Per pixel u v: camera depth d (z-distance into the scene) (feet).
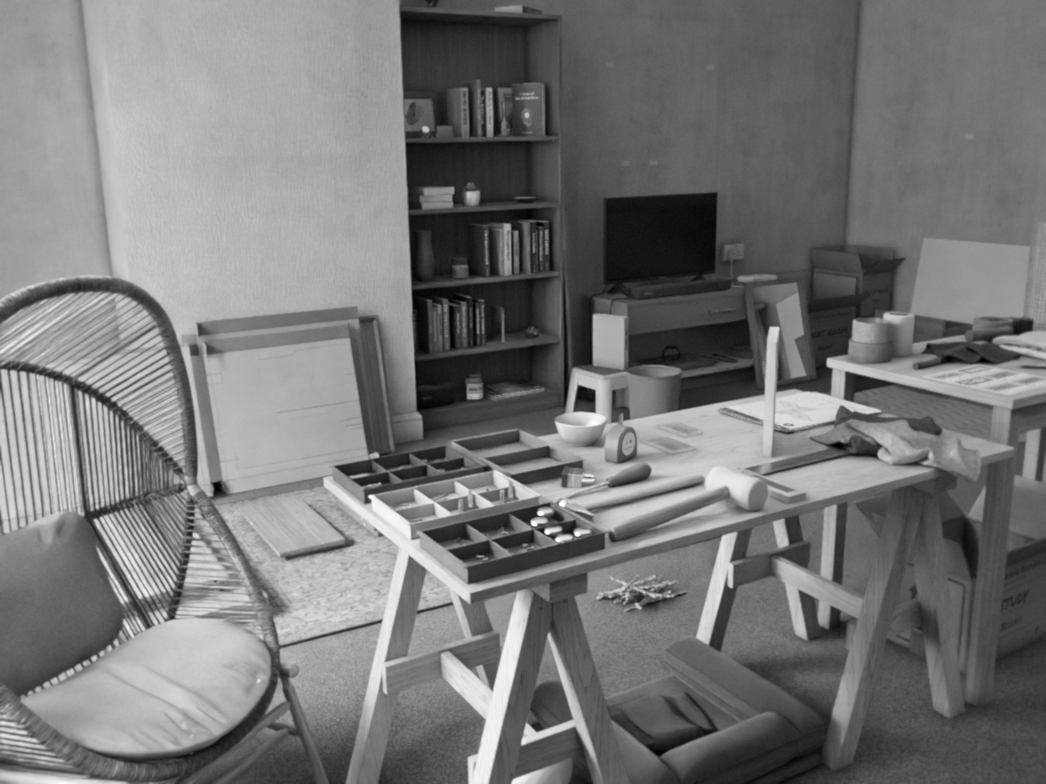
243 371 12.480
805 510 5.671
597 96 16.261
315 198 12.930
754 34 17.649
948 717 7.254
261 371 12.589
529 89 14.905
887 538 6.595
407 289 13.841
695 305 16.395
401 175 13.467
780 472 6.197
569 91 15.978
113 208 12.262
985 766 6.686
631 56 16.441
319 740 7.114
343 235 13.220
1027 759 6.753
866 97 18.930
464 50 14.844
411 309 13.932
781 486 5.810
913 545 6.808
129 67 11.519
